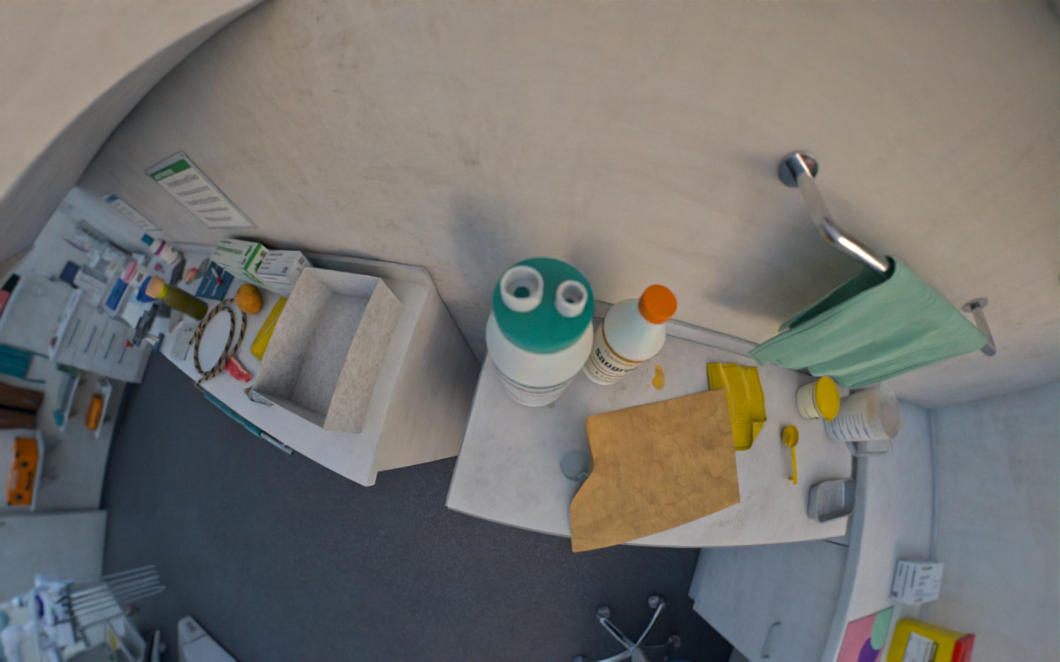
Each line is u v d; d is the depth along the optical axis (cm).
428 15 12.1
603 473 42.4
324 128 22.7
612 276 40.4
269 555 99.2
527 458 43.7
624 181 24.5
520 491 41.9
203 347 51.5
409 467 121.3
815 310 22.4
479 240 39.9
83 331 74.3
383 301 45.6
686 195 23.3
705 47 10.6
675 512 39.3
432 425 73.4
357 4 10.6
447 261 47.4
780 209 19.6
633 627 90.3
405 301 53.6
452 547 108.3
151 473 106.4
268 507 109.5
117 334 105.2
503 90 18.1
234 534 100.8
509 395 46.7
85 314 74.9
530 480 42.5
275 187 32.9
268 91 16.9
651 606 90.8
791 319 24.9
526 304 21.5
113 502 89.4
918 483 31.8
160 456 112.4
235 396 46.9
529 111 19.7
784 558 53.0
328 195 34.4
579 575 102.7
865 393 33.1
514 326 22.1
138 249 88.6
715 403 44.9
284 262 45.4
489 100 19.2
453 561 105.8
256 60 13.2
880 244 15.6
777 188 17.9
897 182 10.0
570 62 14.8
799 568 45.8
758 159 16.5
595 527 39.3
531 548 108.2
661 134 18.4
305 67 15.2
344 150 26.0
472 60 15.7
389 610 94.6
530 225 34.5
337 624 88.5
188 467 112.4
